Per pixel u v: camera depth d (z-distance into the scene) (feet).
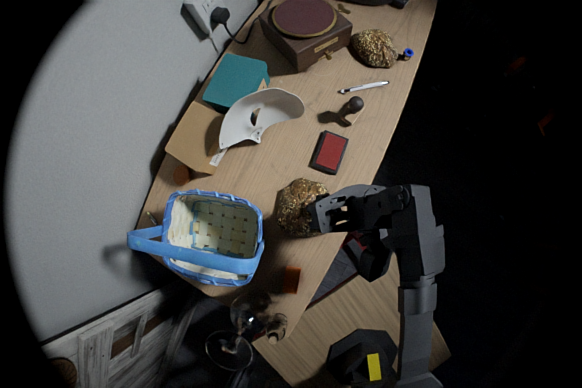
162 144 1.860
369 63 1.683
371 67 1.722
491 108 3.494
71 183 1.080
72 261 1.266
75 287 1.347
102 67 0.924
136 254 2.149
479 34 3.431
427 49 4.357
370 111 1.722
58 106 0.769
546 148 3.964
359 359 1.846
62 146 0.910
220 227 1.800
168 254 1.058
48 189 0.904
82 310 1.477
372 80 1.721
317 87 1.759
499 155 4.180
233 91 1.528
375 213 1.041
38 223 0.879
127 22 0.884
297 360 2.161
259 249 1.239
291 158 1.770
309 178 1.757
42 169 0.817
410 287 0.886
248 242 1.778
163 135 1.814
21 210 0.725
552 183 3.684
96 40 0.774
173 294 3.149
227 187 1.808
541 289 3.081
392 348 2.050
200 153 1.542
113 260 1.794
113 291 1.920
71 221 1.173
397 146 4.429
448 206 4.316
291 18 1.436
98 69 0.905
